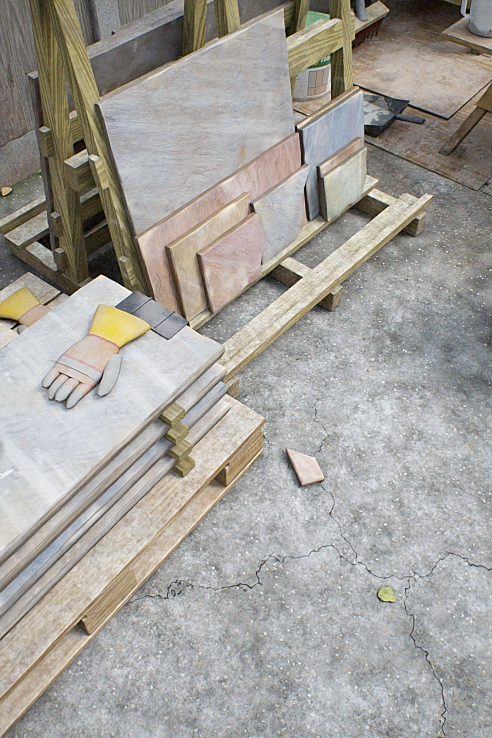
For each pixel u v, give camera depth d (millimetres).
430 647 1427
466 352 1938
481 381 1872
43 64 1469
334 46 1986
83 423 1286
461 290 2096
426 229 2277
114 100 1484
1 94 2210
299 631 1447
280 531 1591
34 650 1279
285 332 1984
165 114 1599
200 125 1690
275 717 1342
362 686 1379
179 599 1490
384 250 2210
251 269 1943
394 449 1733
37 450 1249
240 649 1424
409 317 2023
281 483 1671
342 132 2096
